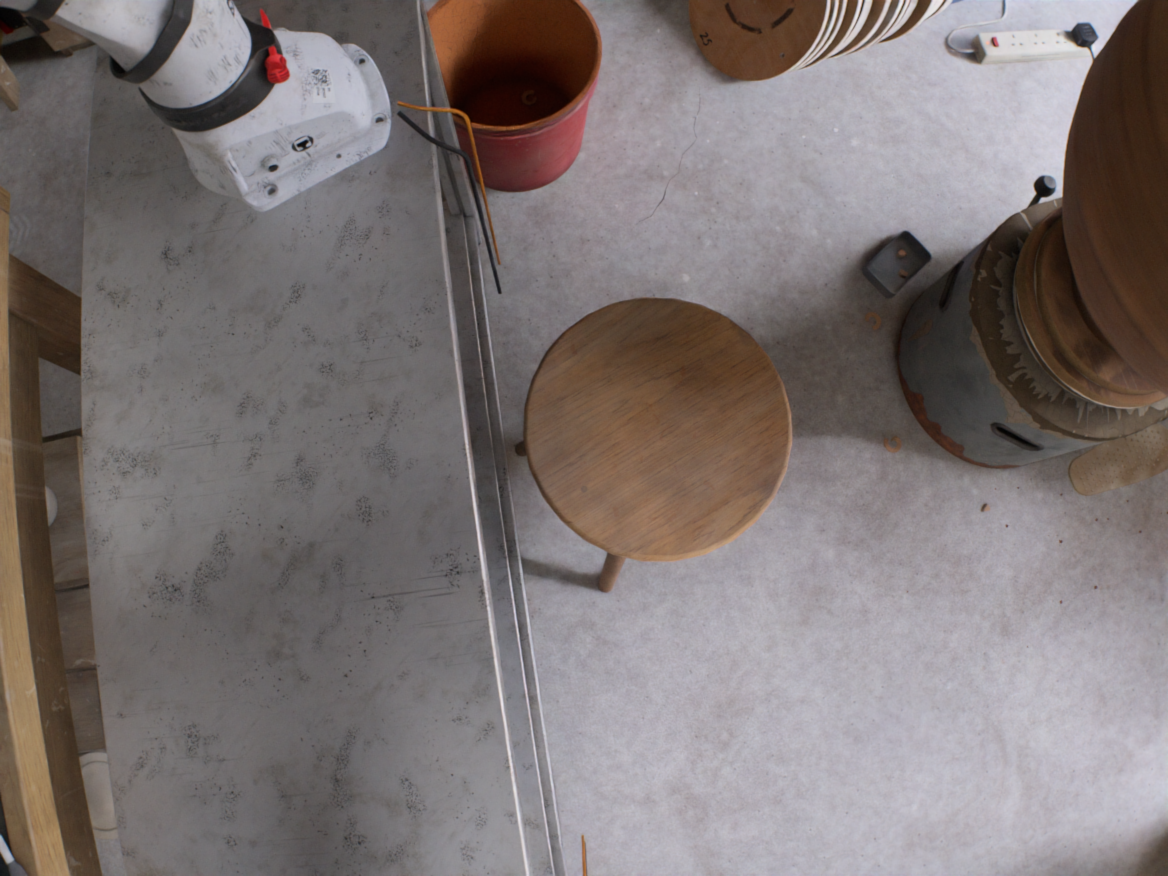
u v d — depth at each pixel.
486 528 1.267
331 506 0.714
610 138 1.553
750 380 0.981
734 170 1.543
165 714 0.678
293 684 0.685
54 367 1.465
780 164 1.546
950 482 1.434
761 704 1.362
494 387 1.319
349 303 0.748
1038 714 1.356
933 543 1.413
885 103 1.576
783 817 1.326
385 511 0.713
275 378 0.735
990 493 1.430
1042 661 1.374
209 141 0.680
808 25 1.418
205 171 0.740
